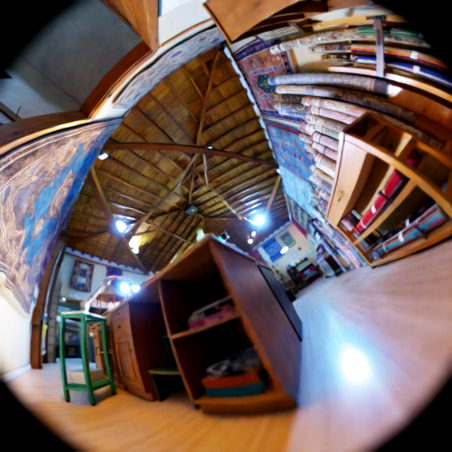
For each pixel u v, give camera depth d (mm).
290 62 1021
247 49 1227
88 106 650
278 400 207
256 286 721
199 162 4450
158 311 977
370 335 270
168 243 6721
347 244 1486
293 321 864
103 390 368
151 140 2915
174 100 2334
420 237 336
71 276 2866
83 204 2799
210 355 565
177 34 499
